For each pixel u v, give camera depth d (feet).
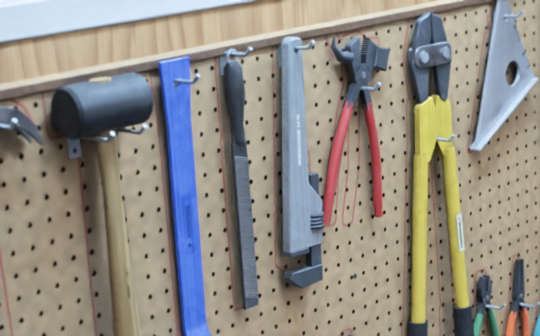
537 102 6.864
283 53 5.323
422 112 6.030
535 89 6.831
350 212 5.868
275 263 5.552
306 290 5.726
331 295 5.857
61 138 4.627
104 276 4.868
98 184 4.781
